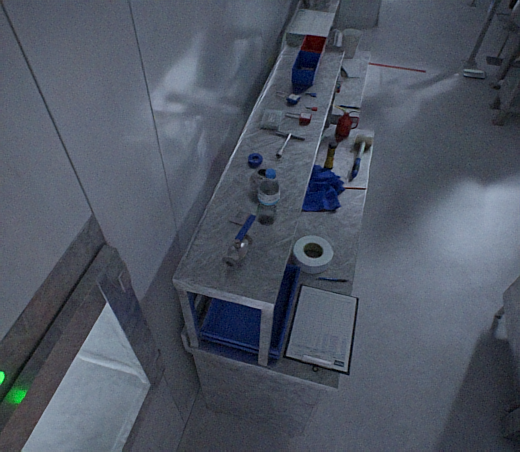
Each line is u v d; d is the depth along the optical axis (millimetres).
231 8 1324
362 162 2064
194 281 1110
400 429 2097
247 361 1399
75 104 674
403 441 2062
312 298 1553
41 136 614
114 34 737
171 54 976
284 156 1446
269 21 1876
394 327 2462
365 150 2124
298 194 1326
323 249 1642
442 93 4106
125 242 955
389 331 2445
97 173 780
